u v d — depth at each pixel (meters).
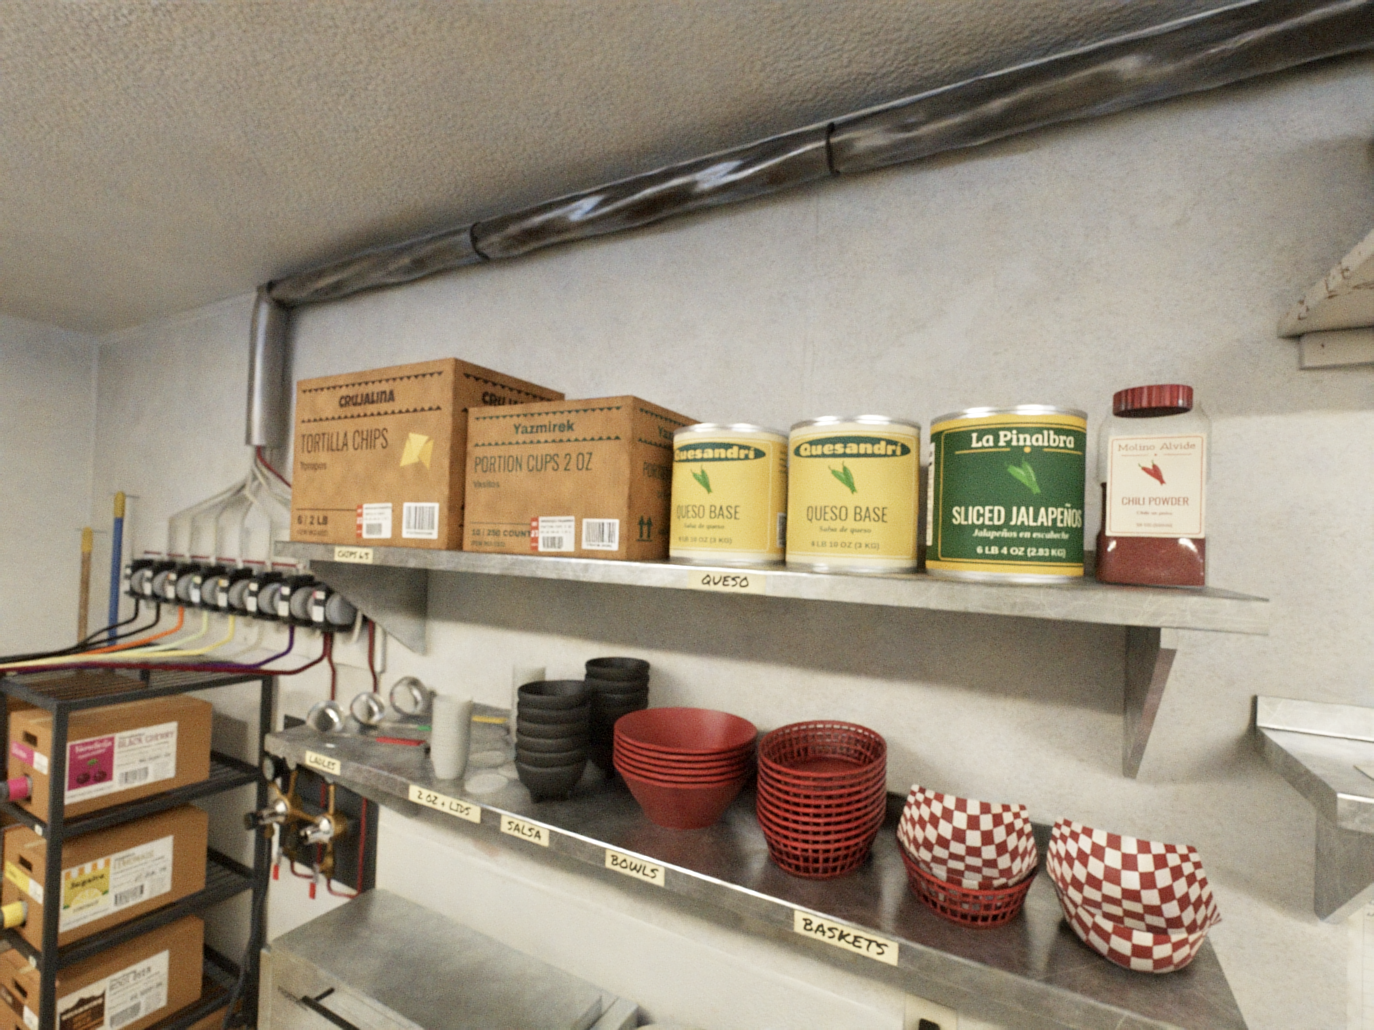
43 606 2.195
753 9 0.783
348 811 1.524
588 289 1.235
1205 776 0.763
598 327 1.220
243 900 1.744
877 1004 0.937
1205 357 0.775
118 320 2.107
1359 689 0.701
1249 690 0.746
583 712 0.938
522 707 0.924
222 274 1.684
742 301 1.076
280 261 1.588
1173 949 0.575
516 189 1.216
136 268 1.663
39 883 1.354
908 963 0.638
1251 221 0.758
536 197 1.242
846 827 0.732
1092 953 0.629
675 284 1.140
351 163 1.147
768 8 0.781
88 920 1.399
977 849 0.816
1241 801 0.746
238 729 1.784
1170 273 0.794
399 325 1.502
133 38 0.865
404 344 1.491
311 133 1.063
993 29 0.800
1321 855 0.698
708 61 0.872
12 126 1.071
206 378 1.927
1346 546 0.710
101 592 2.233
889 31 0.809
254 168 1.174
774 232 1.052
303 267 1.620
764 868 0.771
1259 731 0.727
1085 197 0.841
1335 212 0.722
